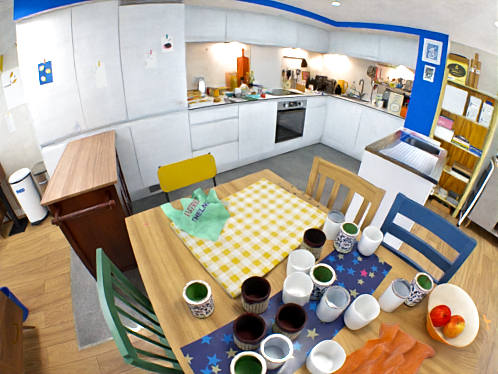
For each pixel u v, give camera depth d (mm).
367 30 2285
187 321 521
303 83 3430
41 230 1609
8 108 1278
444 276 571
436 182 1040
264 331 420
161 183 1197
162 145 2038
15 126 1409
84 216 954
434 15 1065
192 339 474
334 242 773
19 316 660
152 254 727
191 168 1288
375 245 673
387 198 1388
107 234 1081
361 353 412
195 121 2137
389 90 2640
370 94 3137
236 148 2613
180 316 533
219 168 2692
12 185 1363
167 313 536
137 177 2015
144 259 703
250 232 838
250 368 408
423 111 1987
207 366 410
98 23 1170
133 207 2083
